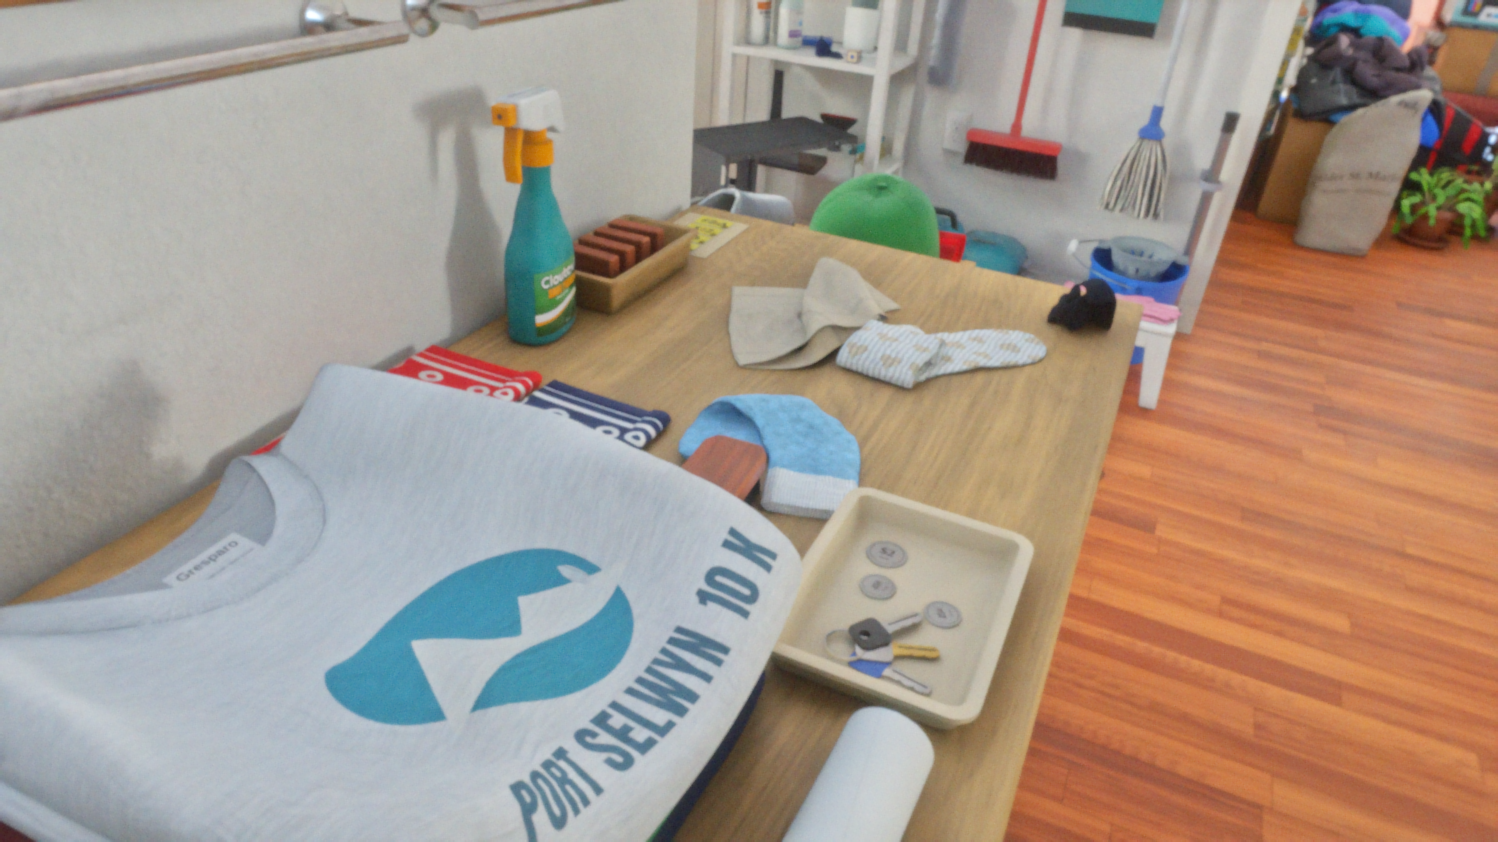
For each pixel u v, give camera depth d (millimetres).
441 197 843
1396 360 2808
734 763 504
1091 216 2846
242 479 568
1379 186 3438
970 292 1071
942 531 665
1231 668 1666
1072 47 2664
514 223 849
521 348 886
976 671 539
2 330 540
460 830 315
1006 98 2798
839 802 434
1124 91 2658
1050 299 1069
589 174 1048
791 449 751
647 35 1079
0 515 567
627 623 437
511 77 885
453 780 341
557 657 412
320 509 540
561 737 379
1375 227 3515
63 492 599
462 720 378
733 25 2706
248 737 387
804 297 994
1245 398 2537
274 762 360
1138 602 1800
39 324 558
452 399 549
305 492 553
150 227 605
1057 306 985
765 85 3043
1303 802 1432
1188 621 1764
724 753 485
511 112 765
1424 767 1503
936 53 2733
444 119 820
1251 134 2563
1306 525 2053
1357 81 3613
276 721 399
